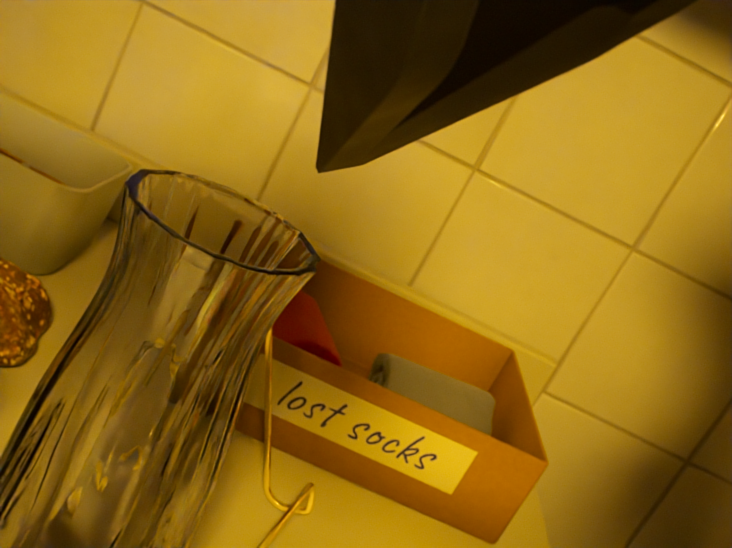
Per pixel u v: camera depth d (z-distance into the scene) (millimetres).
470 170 769
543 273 794
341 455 578
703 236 772
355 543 531
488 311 809
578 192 768
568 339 812
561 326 809
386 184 778
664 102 739
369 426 570
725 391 818
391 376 629
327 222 793
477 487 582
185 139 778
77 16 750
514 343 781
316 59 747
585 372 821
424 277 803
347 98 136
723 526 863
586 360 817
